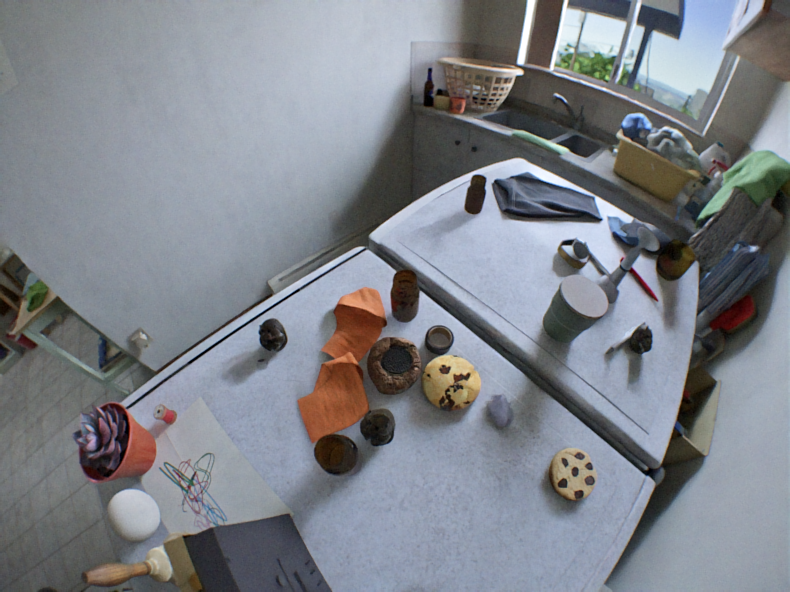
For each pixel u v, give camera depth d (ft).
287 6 2.389
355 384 1.255
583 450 1.044
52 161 1.595
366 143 4.766
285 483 0.991
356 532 0.881
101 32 1.249
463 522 0.900
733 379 1.119
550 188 2.403
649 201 2.778
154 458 0.973
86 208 2.177
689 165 2.337
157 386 1.350
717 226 1.618
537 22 3.544
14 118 1.016
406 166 5.876
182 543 0.420
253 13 2.214
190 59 2.131
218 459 1.025
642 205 2.830
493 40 4.417
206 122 2.756
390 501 0.962
